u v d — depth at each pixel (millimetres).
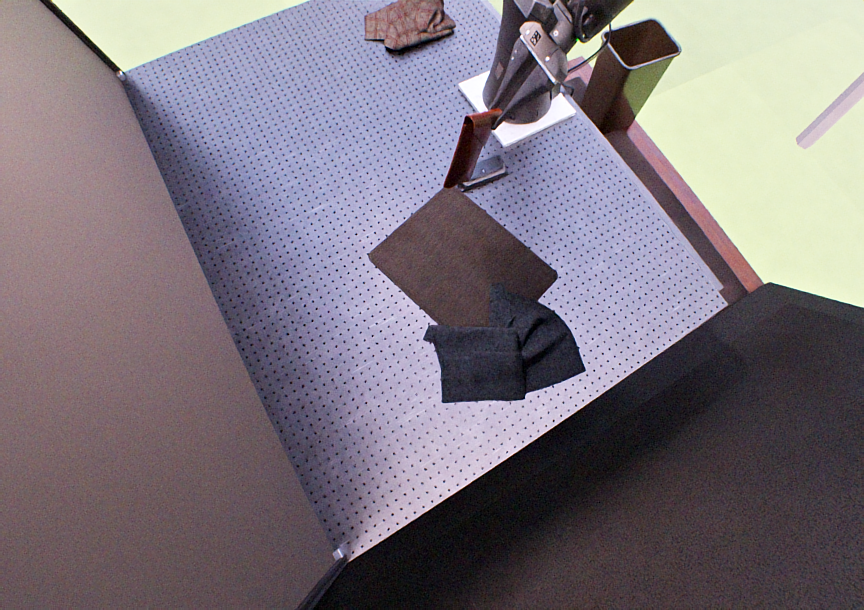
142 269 671
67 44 843
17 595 278
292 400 840
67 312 466
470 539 1347
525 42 525
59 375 411
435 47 1134
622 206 1024
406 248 948
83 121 738
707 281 982
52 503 336
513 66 538
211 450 589
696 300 965
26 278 435
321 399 845
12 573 282
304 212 961
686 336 1822
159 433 506
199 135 1004
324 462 811
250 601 491
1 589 271
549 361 896
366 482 806
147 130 999
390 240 951
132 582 365
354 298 910
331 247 940
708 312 959
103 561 350
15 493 313
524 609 1095
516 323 909
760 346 1592
